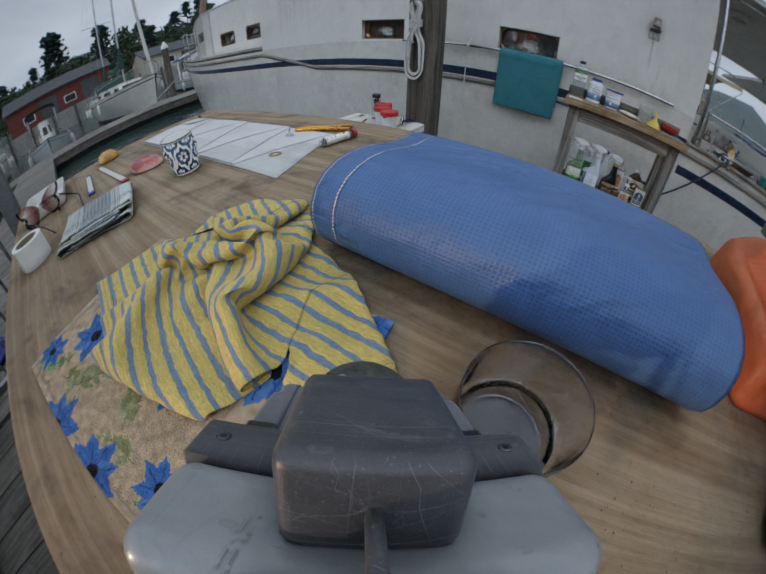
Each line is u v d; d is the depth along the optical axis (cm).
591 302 18.6
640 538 11.9
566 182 30.4
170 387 19.5
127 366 20.0
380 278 31.2
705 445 15.4
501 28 169.6
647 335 16.6
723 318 14.4
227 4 343.8
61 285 30.1
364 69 249.7
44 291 29.1
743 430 14.8
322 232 31.2
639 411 19.4
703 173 133.0
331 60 261.4
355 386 6.5
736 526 8.6
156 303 26.2
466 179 26.3
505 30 172.2
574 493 15.7
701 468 14.1
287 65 292.0
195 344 23.9
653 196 128.6
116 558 10.5
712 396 13.9
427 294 29.7
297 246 30.9
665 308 16.1
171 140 51.2
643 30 106.6
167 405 18.9
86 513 12.1
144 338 23.1
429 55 161.3
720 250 27.7
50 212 49.3
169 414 19.4
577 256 19.6
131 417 18.7
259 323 25.9
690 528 10.8
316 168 51.4
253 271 26.2
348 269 32.2
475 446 7.6
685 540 10.2
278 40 274.1
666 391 17.0
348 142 61.6
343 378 6.9
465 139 244.8
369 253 28.9
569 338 20.7
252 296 26.0
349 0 207.0
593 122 129.9
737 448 13.8
